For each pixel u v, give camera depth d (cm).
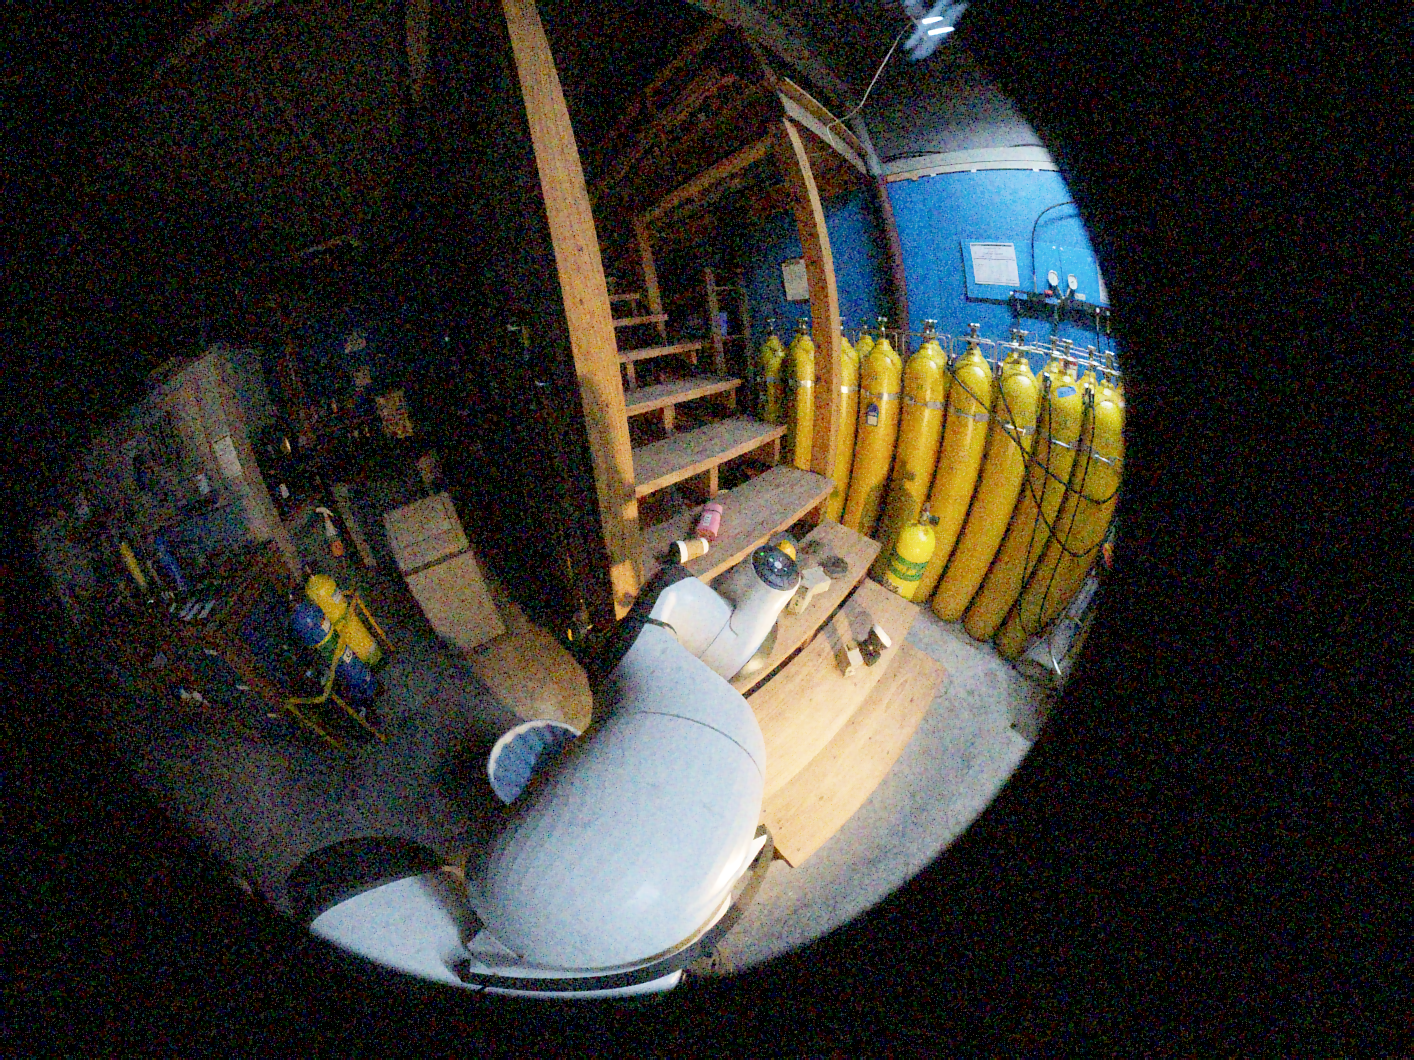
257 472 100.2
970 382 52.5
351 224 226.7
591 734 10.4
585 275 51.1
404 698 106.1
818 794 29.4
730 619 28.1
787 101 54.0
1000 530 39.6
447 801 58.6
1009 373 34.5
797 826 23.2
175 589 53.9
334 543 148.6
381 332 312.3
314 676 70.6
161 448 65.0
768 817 30.4
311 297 279.8
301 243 169.2
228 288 198.8
